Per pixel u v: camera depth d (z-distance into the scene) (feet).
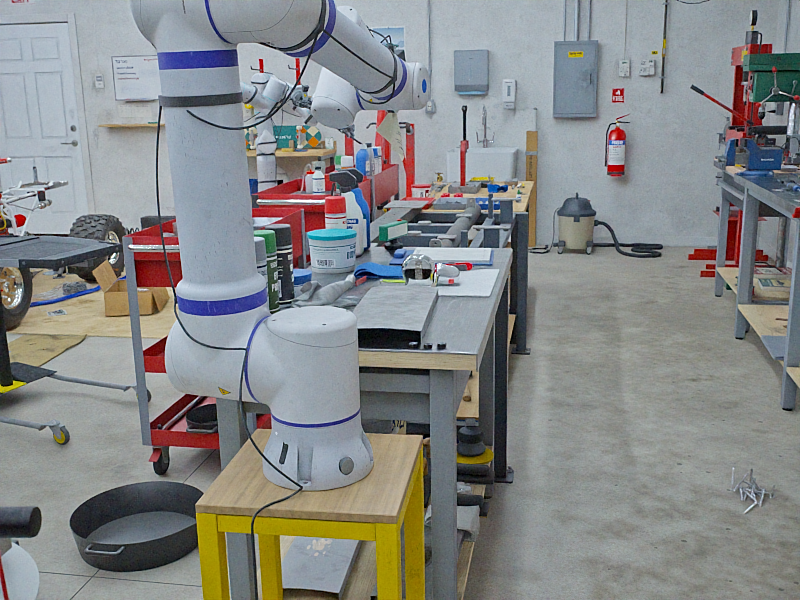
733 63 21.171
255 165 26.407
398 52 6.970
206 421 10.941
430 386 5.899
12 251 12.326
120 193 27.450
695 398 12.765
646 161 24.282
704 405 12.481
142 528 9.259
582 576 8.205
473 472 8.706
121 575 8.387
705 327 16.451
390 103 6.063
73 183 27.712
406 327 5.953
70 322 17.701
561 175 24.802
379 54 5.450
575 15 23.531
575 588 8.012
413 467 5.185
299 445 4.867
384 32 24.743
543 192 25.010
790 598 7.787
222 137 4.676
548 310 17.935
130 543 8.292
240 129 4.612
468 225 12.814
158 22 4.525
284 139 25.518
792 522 9.126
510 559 8.526
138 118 26.738
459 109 24.886
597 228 24.973
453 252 8.898
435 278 7.514
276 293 6.690
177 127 4.649
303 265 12.006
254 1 4.278
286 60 25.466
